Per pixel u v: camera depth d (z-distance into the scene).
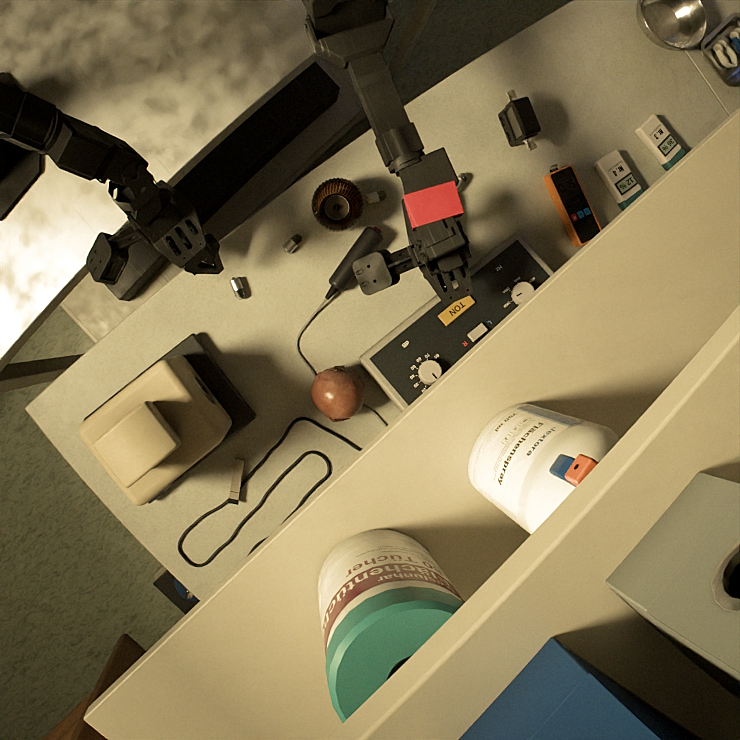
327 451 0.810
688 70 1.226
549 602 0.211
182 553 0.677
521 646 0.202
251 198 1.431
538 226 1.024
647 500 0.237
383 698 0.182
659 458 0.242
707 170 0.706
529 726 0.173
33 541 1.114
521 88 1.039
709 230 0.697
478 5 1.974
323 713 0.424
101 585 1.188
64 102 0.643
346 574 0.395
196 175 1.281
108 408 0.558
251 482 0.748
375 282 0.742
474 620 0.198
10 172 0.591
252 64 0.787
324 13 0.633
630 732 0.151
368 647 0.316
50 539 1.140
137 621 1.218
